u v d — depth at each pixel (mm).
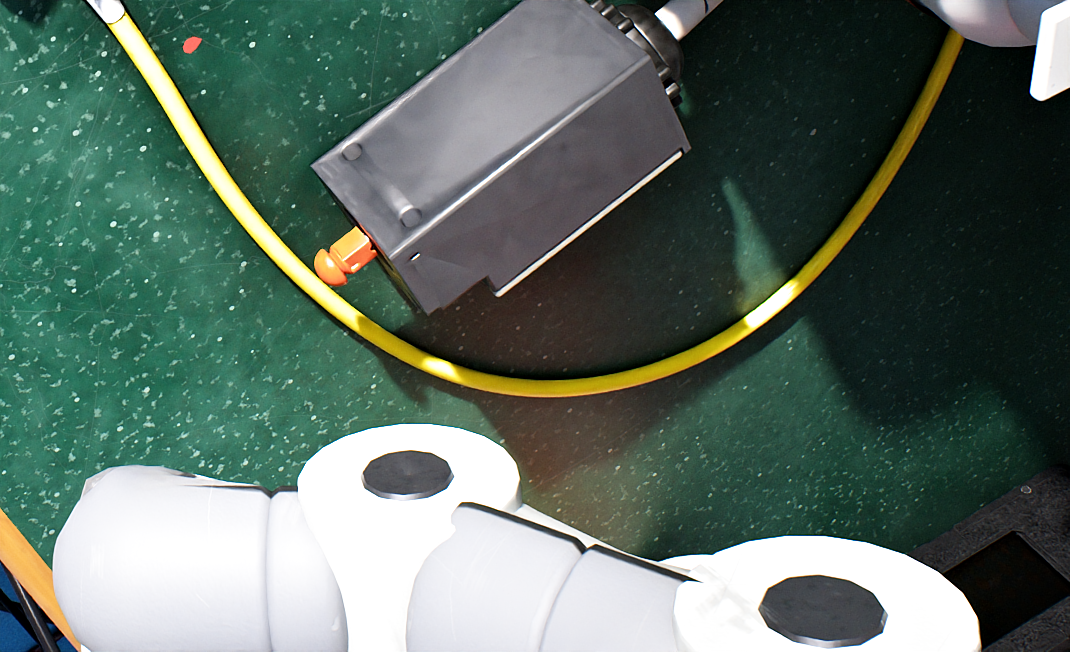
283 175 371
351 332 405
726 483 503
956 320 508
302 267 383
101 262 363
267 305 390
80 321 369
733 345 469
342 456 186
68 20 329
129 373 383
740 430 492
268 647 179
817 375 493
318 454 187
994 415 545
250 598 177
